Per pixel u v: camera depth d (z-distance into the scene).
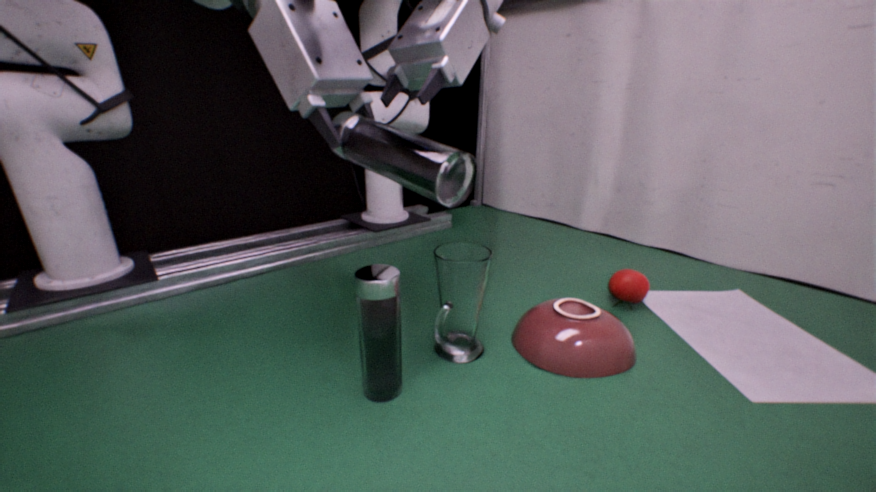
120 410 0.420
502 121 1.231
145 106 2.129
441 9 0.411
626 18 0.902
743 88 0.766
